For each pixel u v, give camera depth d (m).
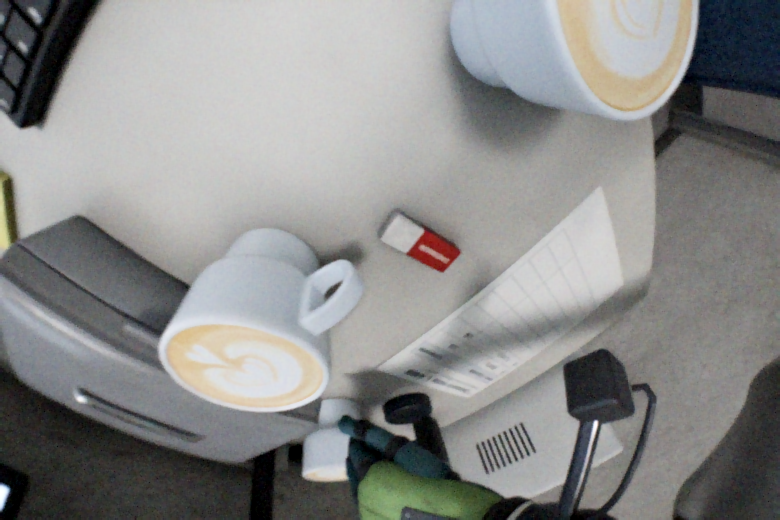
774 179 0.494
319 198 0.160
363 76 0.126
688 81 0.123
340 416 0.285
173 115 0.114
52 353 0.089
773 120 0.430
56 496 0.111
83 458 0.162
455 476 0.136
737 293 0.503
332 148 0.145
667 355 0.598
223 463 0.300
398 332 0.248
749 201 0.563
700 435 0.405
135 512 0.169
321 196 0.160
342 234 0.178
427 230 0.177
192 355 0.099
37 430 0.134
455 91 0.138
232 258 0.120
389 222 0.171
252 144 0.134
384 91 0.132
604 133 0.166
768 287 0.424
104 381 0.109
